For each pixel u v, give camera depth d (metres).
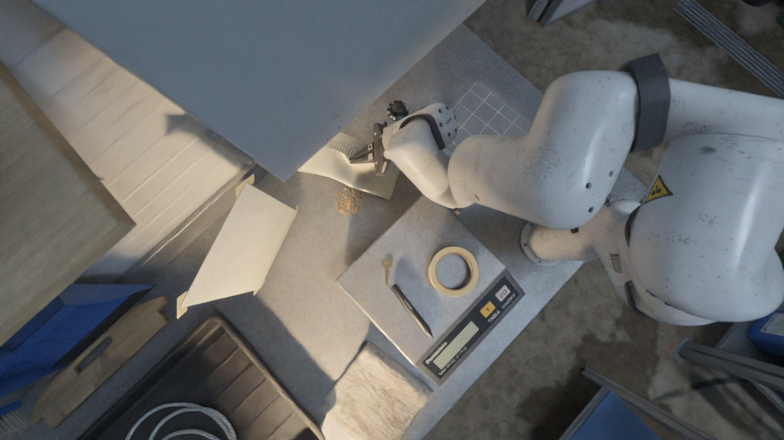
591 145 0.241
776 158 0.206
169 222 0.670
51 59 0.313
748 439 1.492
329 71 0.204
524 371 1.537
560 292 1.597
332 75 0.210
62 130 0.371
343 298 0.755
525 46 1.813
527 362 1.544
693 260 0.222
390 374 0.704
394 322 0.636
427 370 0.669
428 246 0.661
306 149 0.263
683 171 0.237
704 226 0.220
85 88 0.356
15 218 0.220
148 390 0.713
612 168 0.247
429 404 0.719
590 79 0.246
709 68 1.798
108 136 0.421
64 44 0.312
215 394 0.716
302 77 0.188
